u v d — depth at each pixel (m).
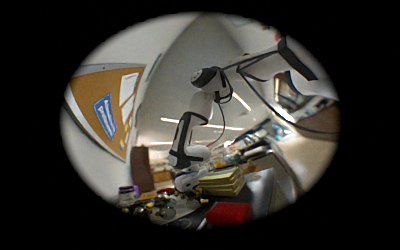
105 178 0.126
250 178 0.207
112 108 0.216
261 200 0.071
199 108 0.281
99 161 0.131
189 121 0.248
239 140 8.307
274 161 0.408
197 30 0.494
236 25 0.340
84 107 0.074
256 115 4.429
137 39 0.105
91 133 0.103
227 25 0.393
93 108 0.105
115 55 0.089
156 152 4.720
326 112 0.342
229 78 0.227
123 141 0.454
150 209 0.075
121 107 0.316
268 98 2.493
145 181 0.604
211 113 0.307
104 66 0.075
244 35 0.482
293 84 0.118
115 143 0.288
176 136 0.244
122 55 0.114
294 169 0.654
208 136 4.727
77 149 0.057
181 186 0.203
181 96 1.619
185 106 1.934
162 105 1.652
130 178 0.534
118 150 0.328
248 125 5.908
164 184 2.734
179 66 1.011
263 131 6.952
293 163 0.831
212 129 3.893
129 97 0.400
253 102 2.831
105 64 0.075
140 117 1.694
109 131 0.218
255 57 0.075
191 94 1.658
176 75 1.150
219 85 0.249
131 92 0.398
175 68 1.023
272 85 1.451
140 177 0.613
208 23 0.396
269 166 0.420
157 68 0.915
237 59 0.155
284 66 0.078
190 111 0.286
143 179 0.613
